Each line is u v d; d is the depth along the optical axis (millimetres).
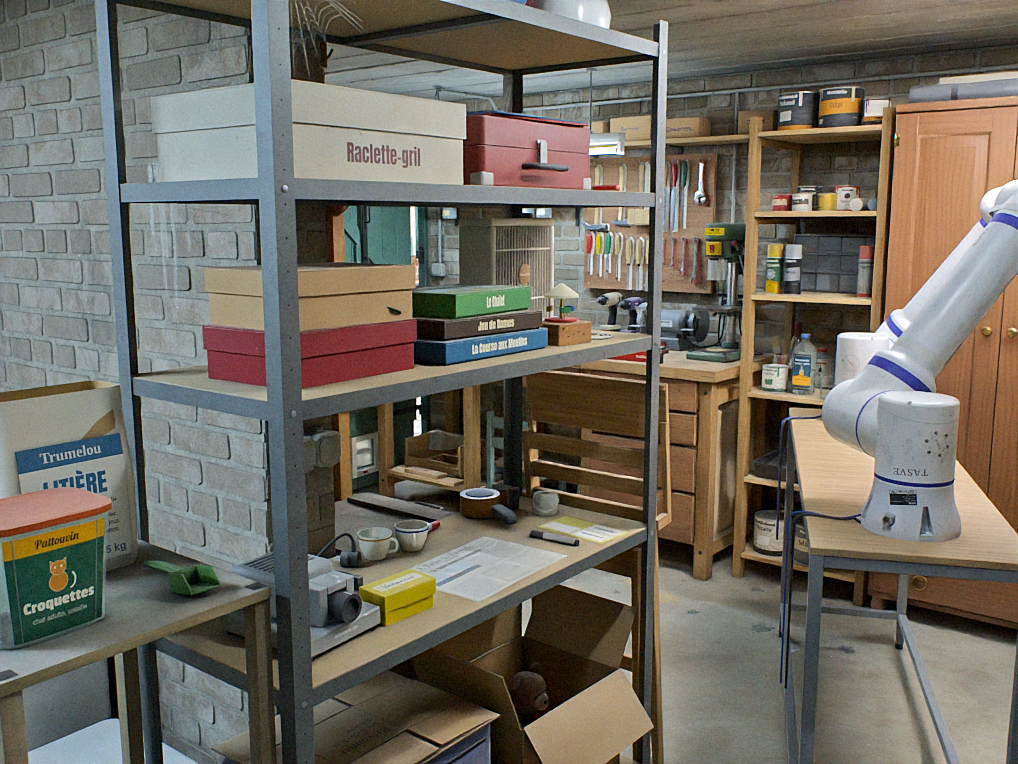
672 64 4153
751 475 4098
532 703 2529
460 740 2035
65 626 1348
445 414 5640
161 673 2458
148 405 2329
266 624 1537
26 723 2254
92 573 1368
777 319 4412
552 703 2663
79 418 1544
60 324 2540
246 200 1942
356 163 1625
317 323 1650
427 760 1958
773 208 3933
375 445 5554
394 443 5715
